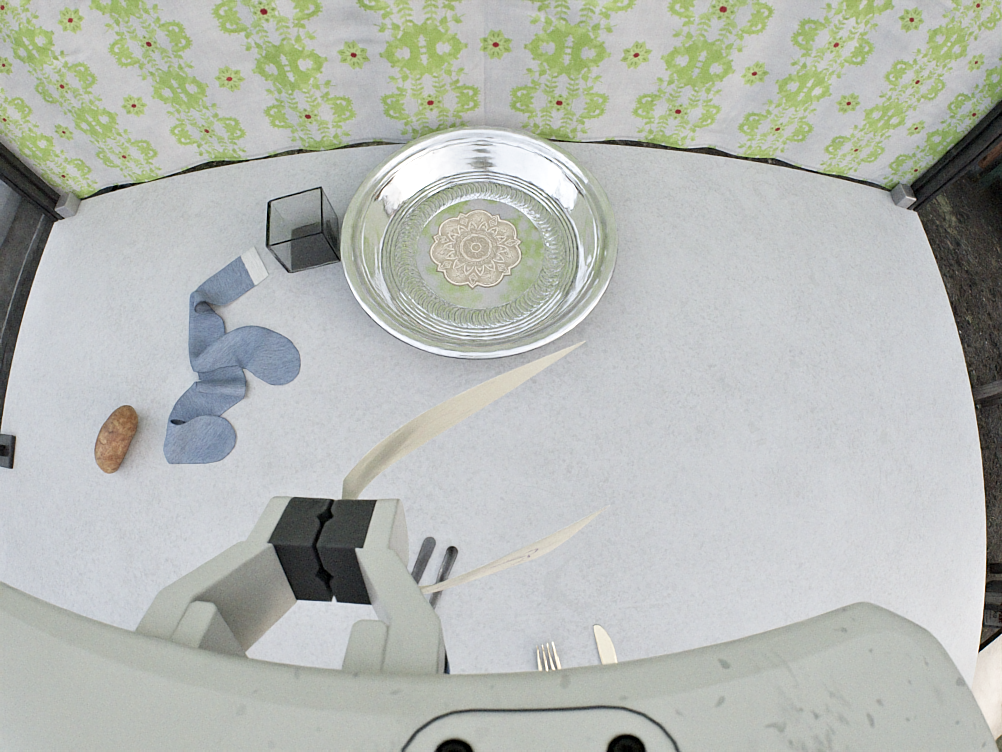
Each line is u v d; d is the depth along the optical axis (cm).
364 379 53.1
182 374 52.8
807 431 52.0
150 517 47.3
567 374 53.7
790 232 60.8
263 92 51.0
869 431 52.0
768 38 42.2
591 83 52.6
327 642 44.3
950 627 42.5
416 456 50.7
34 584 42.4
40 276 57.5
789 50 43.0
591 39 45.5
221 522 47.7
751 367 54.4
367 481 21.9
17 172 46.6
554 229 58.7
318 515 8.4
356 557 7.7
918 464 50.5
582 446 51.3
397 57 47.7
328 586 8.2
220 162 162.8
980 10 22.2
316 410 51.9
